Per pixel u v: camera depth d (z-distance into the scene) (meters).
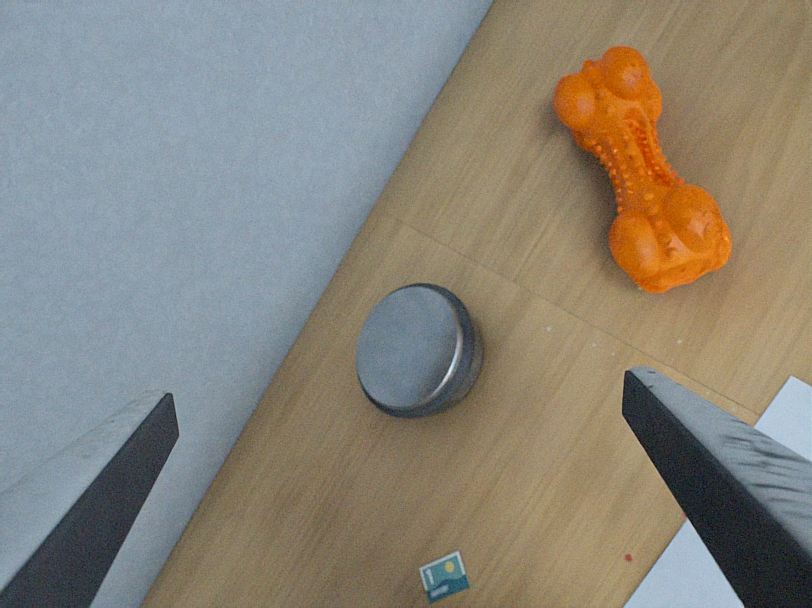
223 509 0.589
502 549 0.439
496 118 0.541
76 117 0.396
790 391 0.372
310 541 0.527
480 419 0.474
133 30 0.396
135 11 0.392
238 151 0.478
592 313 0.450
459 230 0.531
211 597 0.568
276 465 0.569
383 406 0.480
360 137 0.549
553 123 0.510
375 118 0.550
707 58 0.455
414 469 0.493
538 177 0.504
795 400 0.369
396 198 0.578
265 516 0.560
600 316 0.446
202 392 0.555
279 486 0.561
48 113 0.385
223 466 0.604
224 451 0.602
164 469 0.564
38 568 0.076
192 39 0.422
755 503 0.081
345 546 0.508
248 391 0.590
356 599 0.490
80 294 0.446
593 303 0.452
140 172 0.437
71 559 0.083
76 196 0.416
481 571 0.443
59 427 0.479
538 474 0.440
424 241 0.547
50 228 0.414
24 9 0.355
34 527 0.081
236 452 0.600
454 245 0.529
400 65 0.544
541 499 0.434
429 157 0.570
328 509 0.526
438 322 0.465
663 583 0.380
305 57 0.481
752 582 0.081
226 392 0.573
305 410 0.568
